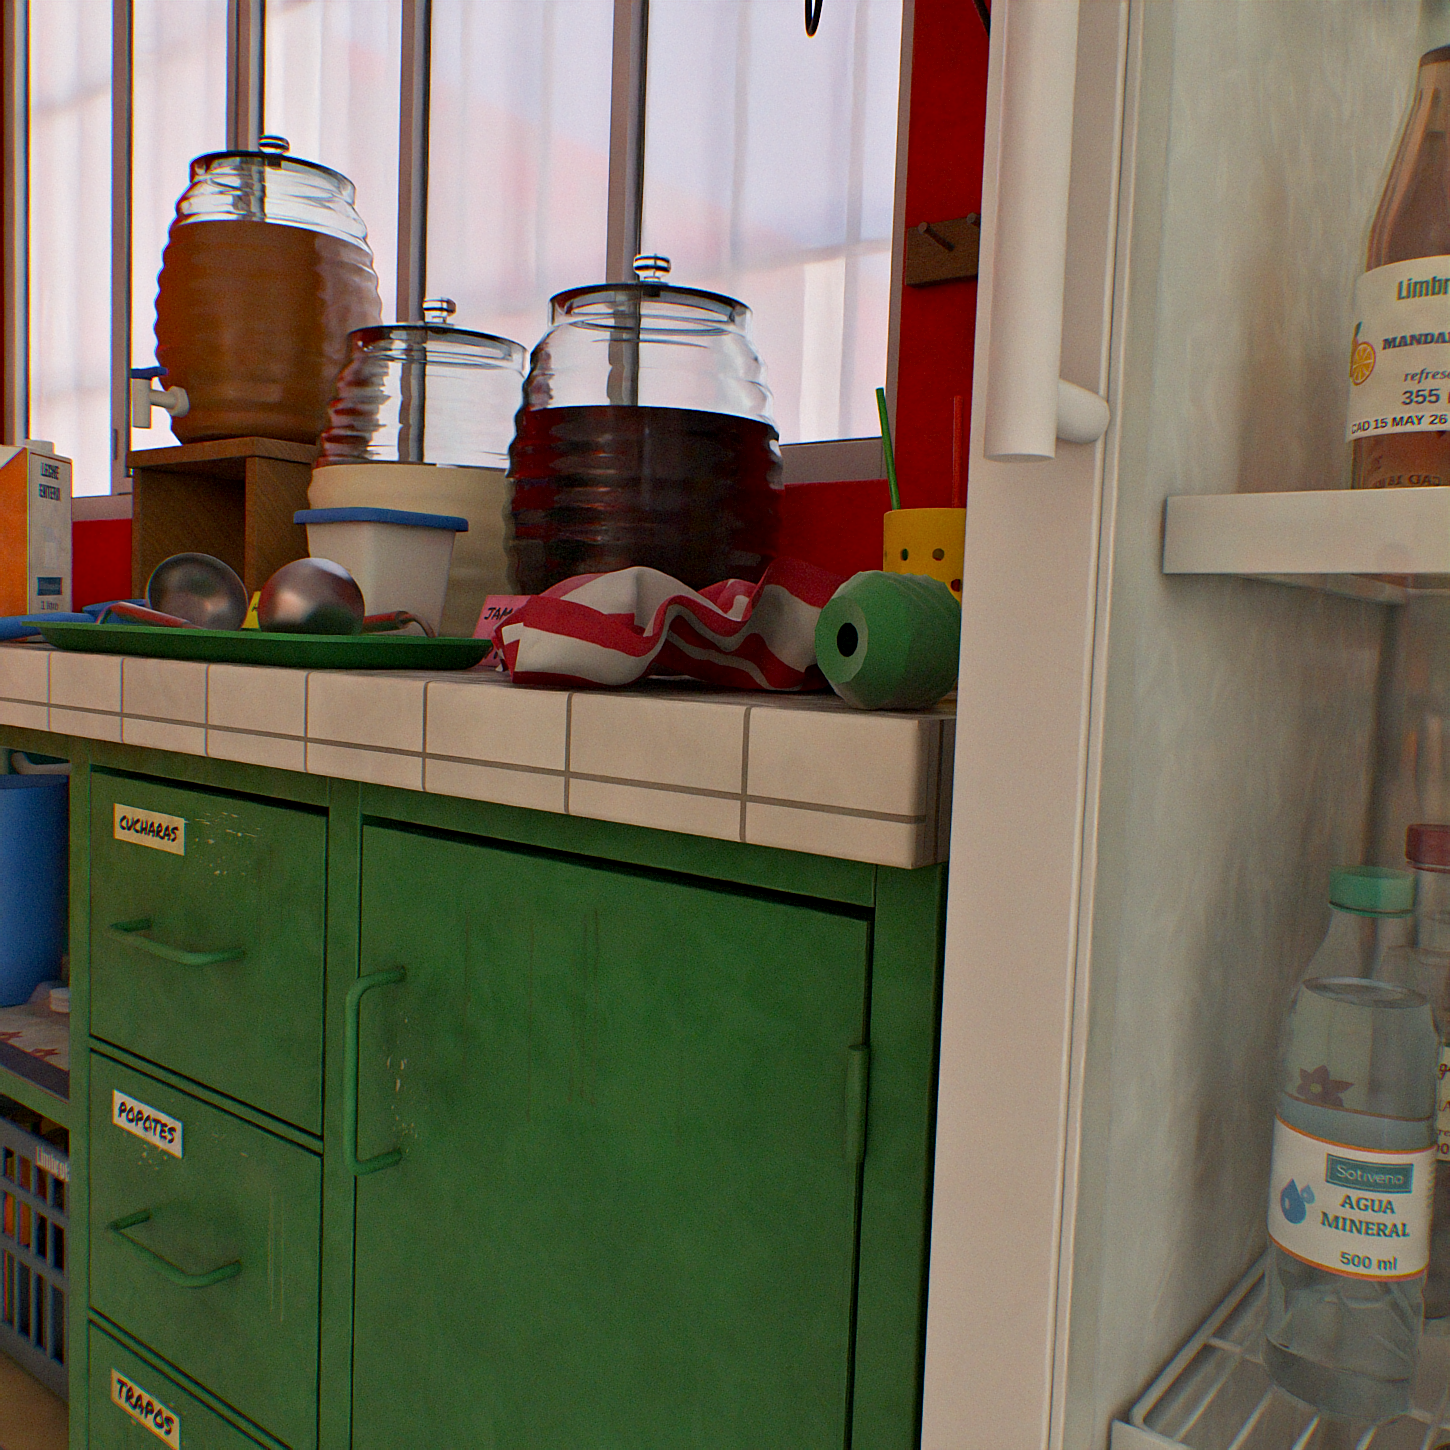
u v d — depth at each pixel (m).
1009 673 0.470
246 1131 0.882
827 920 0.584
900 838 0.528
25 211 2.380
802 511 1.250
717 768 0.586
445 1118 0.749
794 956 0.595
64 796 1.326
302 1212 0.844
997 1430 0.483
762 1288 0.612
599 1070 0.673
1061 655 0.458
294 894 0.838
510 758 0.670
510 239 1.602
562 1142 0.691
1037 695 0.464
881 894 0.565
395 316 1.743
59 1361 1.287
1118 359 0.446
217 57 1.956
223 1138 0.900
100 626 0.965
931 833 0.539
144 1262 0.897
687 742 0.596
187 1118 0.929
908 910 0.557
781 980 0.600
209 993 0.903
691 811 0.596
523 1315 0.712
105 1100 1.003
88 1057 1.020
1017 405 0.400
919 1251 0.560
